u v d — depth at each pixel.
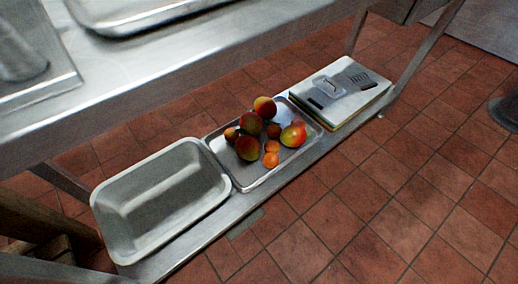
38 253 0.731
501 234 0.991
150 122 1.338
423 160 1.204
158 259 0.744
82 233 0.853
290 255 0.936
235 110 1.398
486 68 1.657
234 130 0.951
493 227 1.008
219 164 0.899
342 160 1.199
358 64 1.250
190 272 0.898
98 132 0.233
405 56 1.734
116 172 1.148
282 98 1.106
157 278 0.713
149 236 0.781
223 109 1.401
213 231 0.796
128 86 0.224
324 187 1.111
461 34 1.829
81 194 0.754
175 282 0.878
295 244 0.960
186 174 0.918
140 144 1.248
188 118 1.360
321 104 1.072
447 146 1.256
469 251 0.950
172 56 0.252
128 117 0.244
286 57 1.713
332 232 0.990
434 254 0.943
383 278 0.892
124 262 0.632
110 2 0.320
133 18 0.250
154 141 1.259
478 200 1.079
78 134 0.221
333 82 1.155
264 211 1.053
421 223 1.015
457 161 1.201
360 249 0.951
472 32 1.771
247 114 0.942
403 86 1.162
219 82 1.547
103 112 0.222
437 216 1.033
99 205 0.730
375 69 1.641
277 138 0.991
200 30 0.283
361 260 0.928
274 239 0.973
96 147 1.233
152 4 0.318
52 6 0.315
